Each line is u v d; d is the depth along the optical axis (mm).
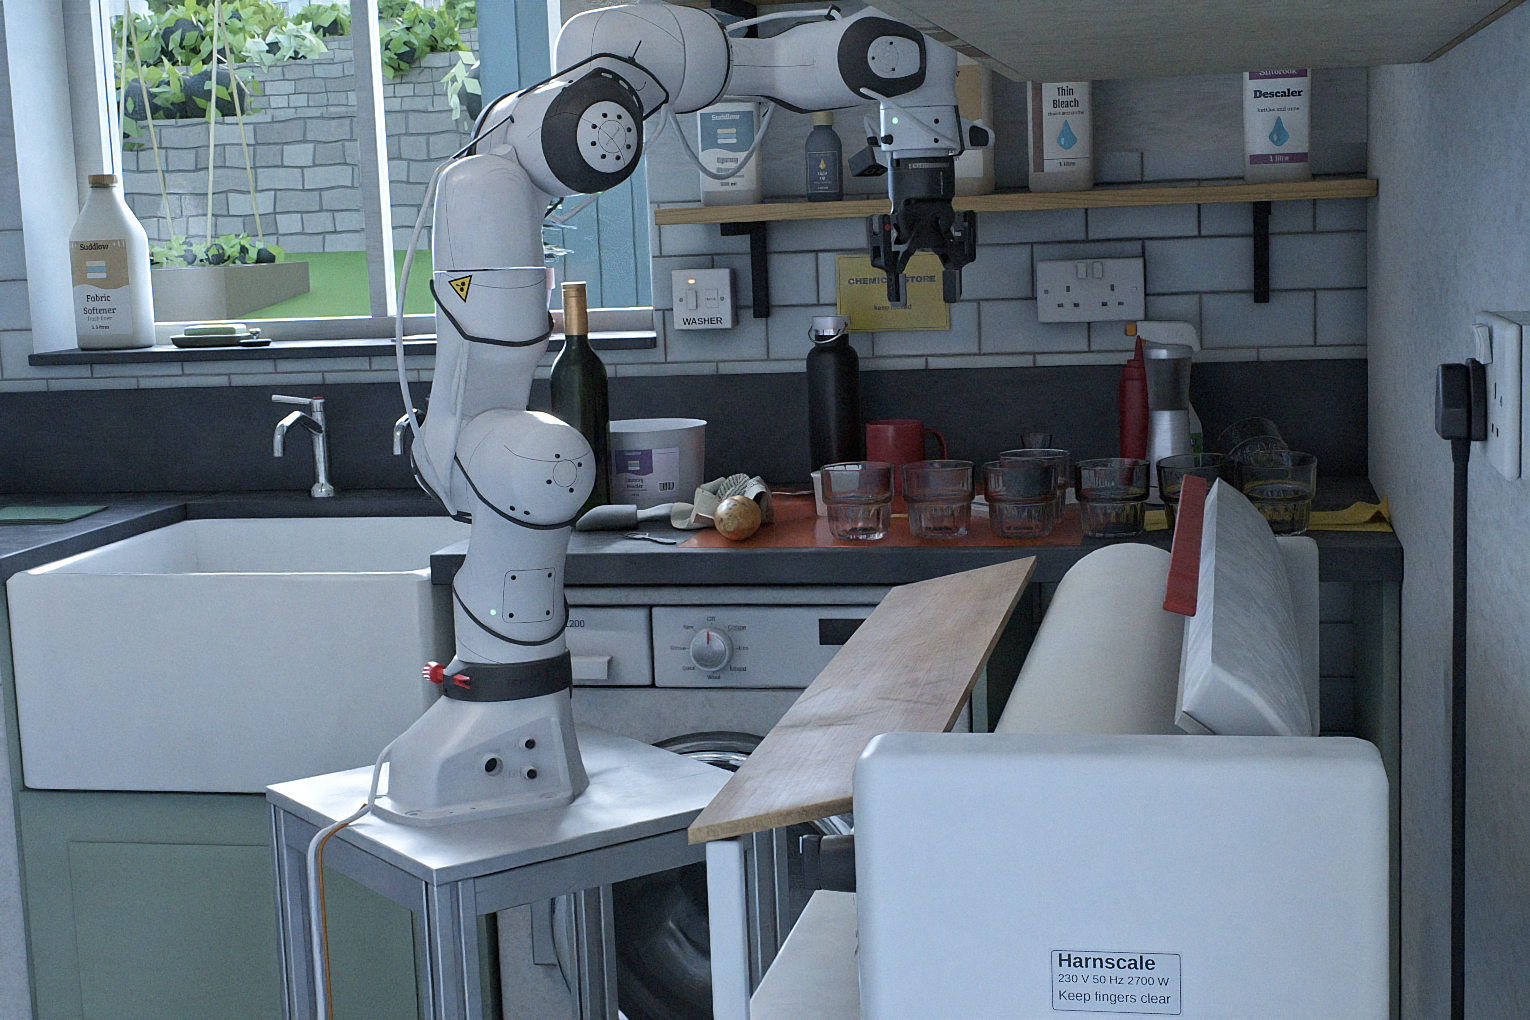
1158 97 2939
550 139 2062
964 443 3051
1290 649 1464
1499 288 1489
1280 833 1106
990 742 1166
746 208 2836
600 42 2128
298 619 2618
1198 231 2954
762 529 2666
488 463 2061
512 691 2120
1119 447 2845
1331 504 2686
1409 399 2249
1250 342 2961
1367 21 1450
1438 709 1967
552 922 2625
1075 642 1556
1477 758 1655
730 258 3095
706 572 2512
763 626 2555
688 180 3091
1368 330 2904
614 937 2468
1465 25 1523
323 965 2258
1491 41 1519
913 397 3056
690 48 2173
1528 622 1361
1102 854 1127
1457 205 1756
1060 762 1131
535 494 2042
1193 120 2934
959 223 2463
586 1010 2460
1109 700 1368
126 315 3344
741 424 3114
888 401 3065
